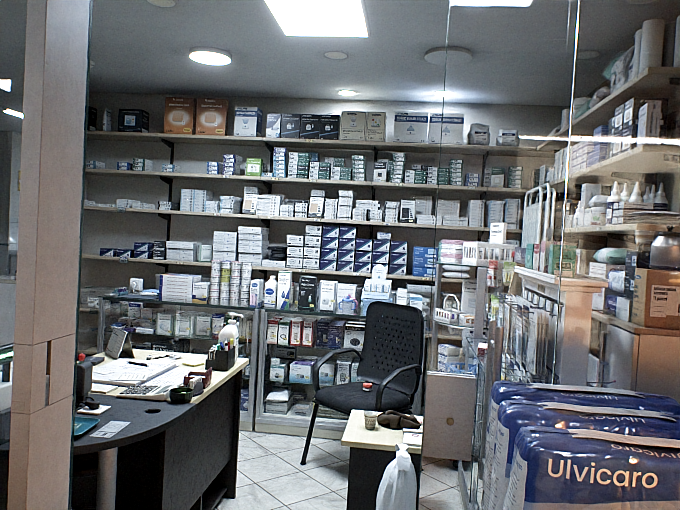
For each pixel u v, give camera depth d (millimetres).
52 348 1449
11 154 8067
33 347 1374
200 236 5203
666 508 795
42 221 1379
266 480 3332
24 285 1370
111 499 1910
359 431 2865
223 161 4824
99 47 3927
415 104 4948
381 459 2756
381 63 3923
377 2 2907
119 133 4910
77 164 1508
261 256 4823
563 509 816
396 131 4647
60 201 1445
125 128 4927
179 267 5233
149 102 5228
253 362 4102
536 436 851
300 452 3783
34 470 1407
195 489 2545
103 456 1891
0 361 1751
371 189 4791
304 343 4122
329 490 3247
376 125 4677
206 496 2964
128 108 5253
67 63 1439
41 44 1349
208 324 4268
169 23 3382
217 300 4201
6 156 8076
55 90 1398
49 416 1454
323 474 3458
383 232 5008
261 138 4766
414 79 4269
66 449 1538
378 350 3837
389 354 3781
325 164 4727
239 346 4396
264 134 5110
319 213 4755
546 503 822
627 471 802
